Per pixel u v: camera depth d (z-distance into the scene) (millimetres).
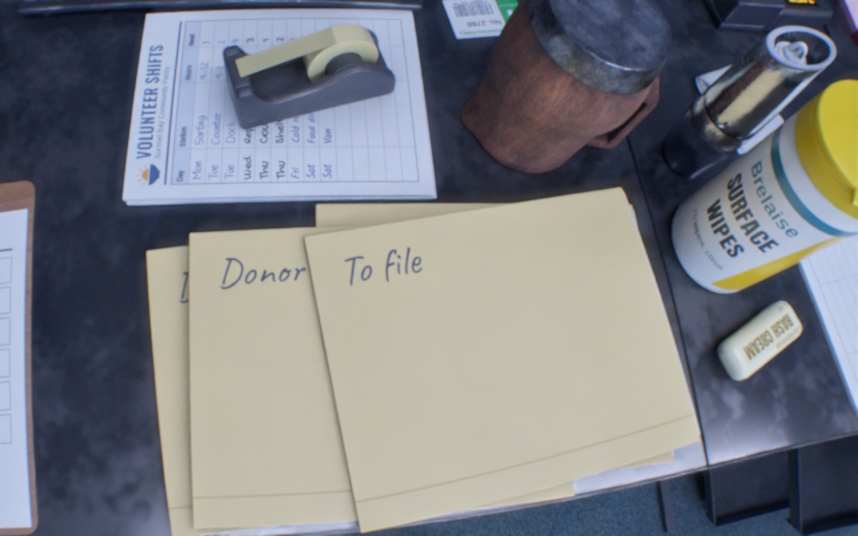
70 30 607
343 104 563
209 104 564
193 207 541
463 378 474
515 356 481
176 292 509
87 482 460
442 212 534
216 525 437
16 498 448
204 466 451
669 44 413
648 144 581
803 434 484
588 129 458
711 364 505
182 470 461
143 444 472
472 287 499
